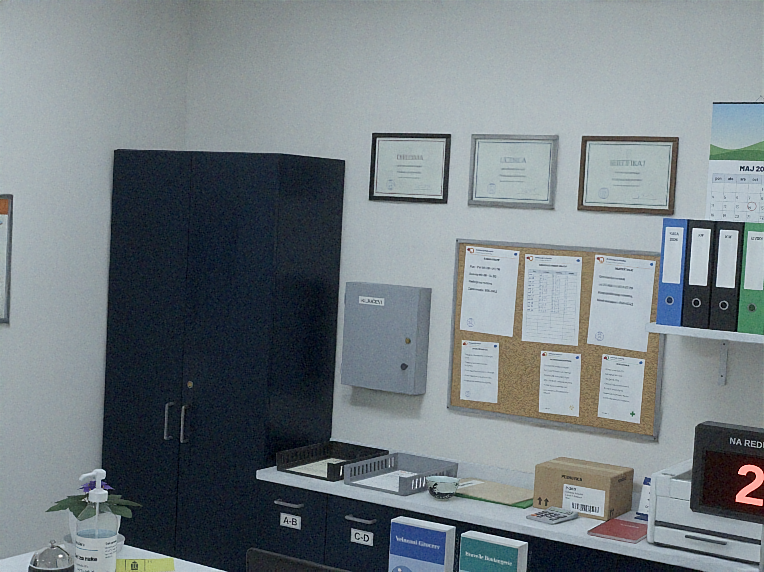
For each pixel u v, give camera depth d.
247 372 4.497
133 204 4.784
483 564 1.967
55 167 4.628
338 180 4.707
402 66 4.601
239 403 4.520
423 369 4.550
